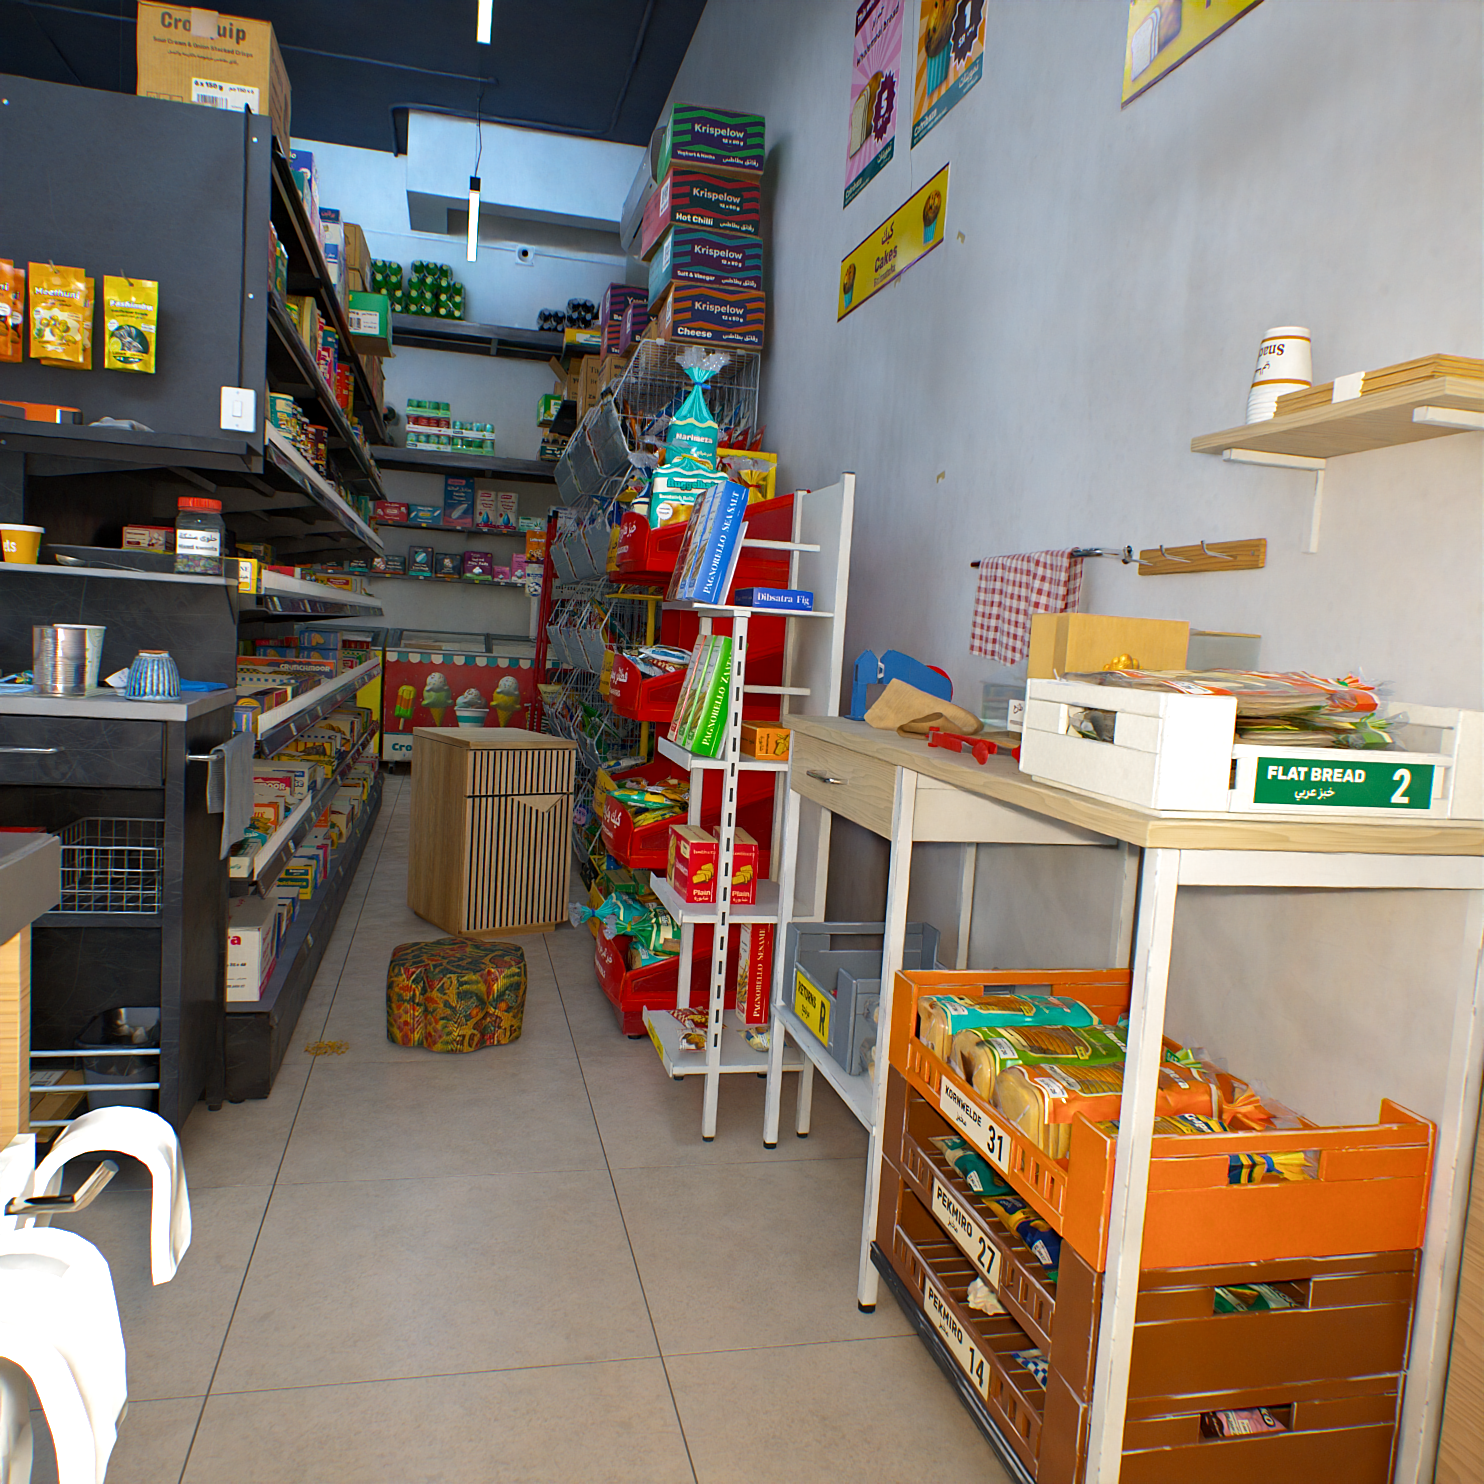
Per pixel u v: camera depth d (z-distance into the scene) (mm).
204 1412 1526
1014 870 2315
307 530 4263
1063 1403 1258
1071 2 2232
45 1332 441
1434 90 1378
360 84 6972
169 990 1995
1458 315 1332
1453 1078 1255
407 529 8247
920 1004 1716
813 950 2388
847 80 3560
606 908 3269
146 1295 1774
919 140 2957
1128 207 2009
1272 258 1644
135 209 2250
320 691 3536
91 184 2228
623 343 5157
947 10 2814
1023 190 2395
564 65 6572
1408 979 1363
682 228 4164
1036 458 2295
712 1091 2424
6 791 2290
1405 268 1410
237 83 2333
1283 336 1465
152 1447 1457
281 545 5177
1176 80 1887
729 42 5255
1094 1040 1586
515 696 7811
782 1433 1557
